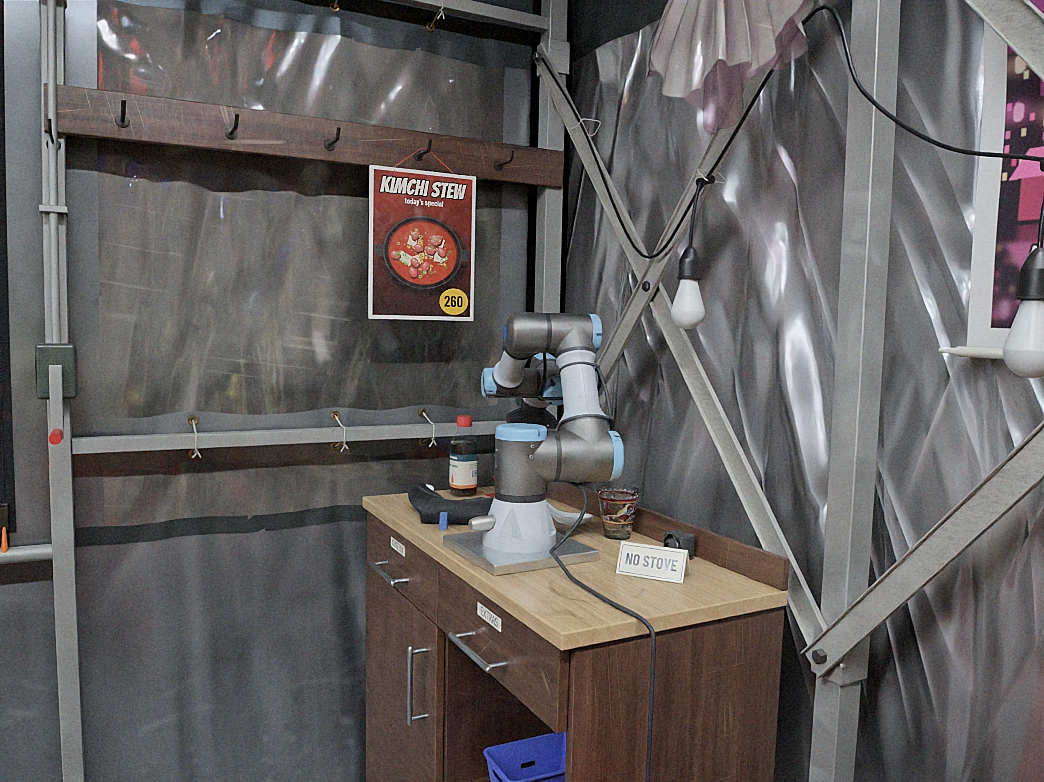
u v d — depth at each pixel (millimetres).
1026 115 1001
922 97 1460
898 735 1532
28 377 1539
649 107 3963
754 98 1300
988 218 1048
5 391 1522
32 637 1614
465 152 1861
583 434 1381
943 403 1440
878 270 1172
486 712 1500
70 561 1567
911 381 1497
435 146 1825
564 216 3792
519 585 1225
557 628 1053
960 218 1402
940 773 1453
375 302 1748
